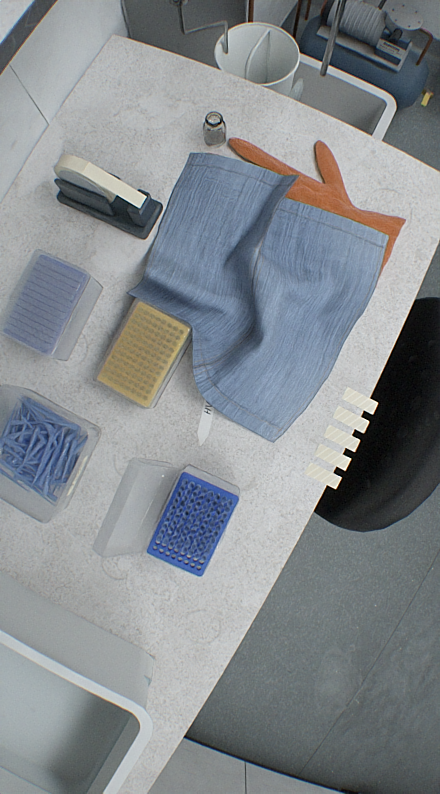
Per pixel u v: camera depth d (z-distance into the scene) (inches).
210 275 26.51
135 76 27.34
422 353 27.11
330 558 61.22
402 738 60.09
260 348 24.59
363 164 27.06
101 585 26.23
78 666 20.83
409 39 47.33
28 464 24.95
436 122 63.38
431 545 61.21
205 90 27.28
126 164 27.11
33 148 27.27
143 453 26.50
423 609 60.88
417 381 26.81
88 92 27.31
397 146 63.22
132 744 19.34
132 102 27.27
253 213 26.27
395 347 31.52
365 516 24.05
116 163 27.11
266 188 26.36
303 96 54.70
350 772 59.91
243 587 26.21
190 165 26.85
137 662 24.03
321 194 26.47
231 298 25.91
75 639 23.20
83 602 26.19
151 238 26.93
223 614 26.15
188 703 25.94
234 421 26.55
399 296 26.77
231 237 26.53
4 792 21.28
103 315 26.78
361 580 61.09
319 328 26.60
